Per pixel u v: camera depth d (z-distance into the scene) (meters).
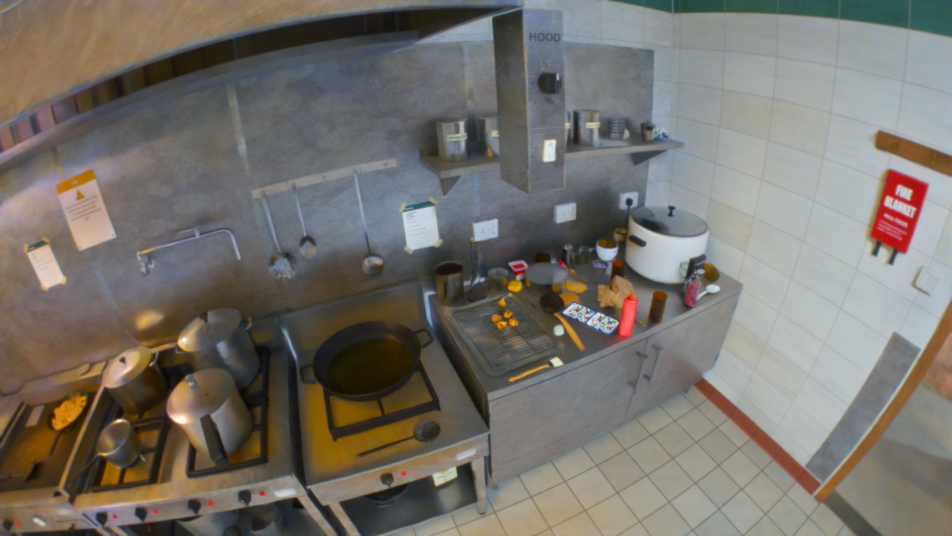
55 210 1.014
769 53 1.223
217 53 0.805
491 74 1.502
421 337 1.777
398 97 1.418
